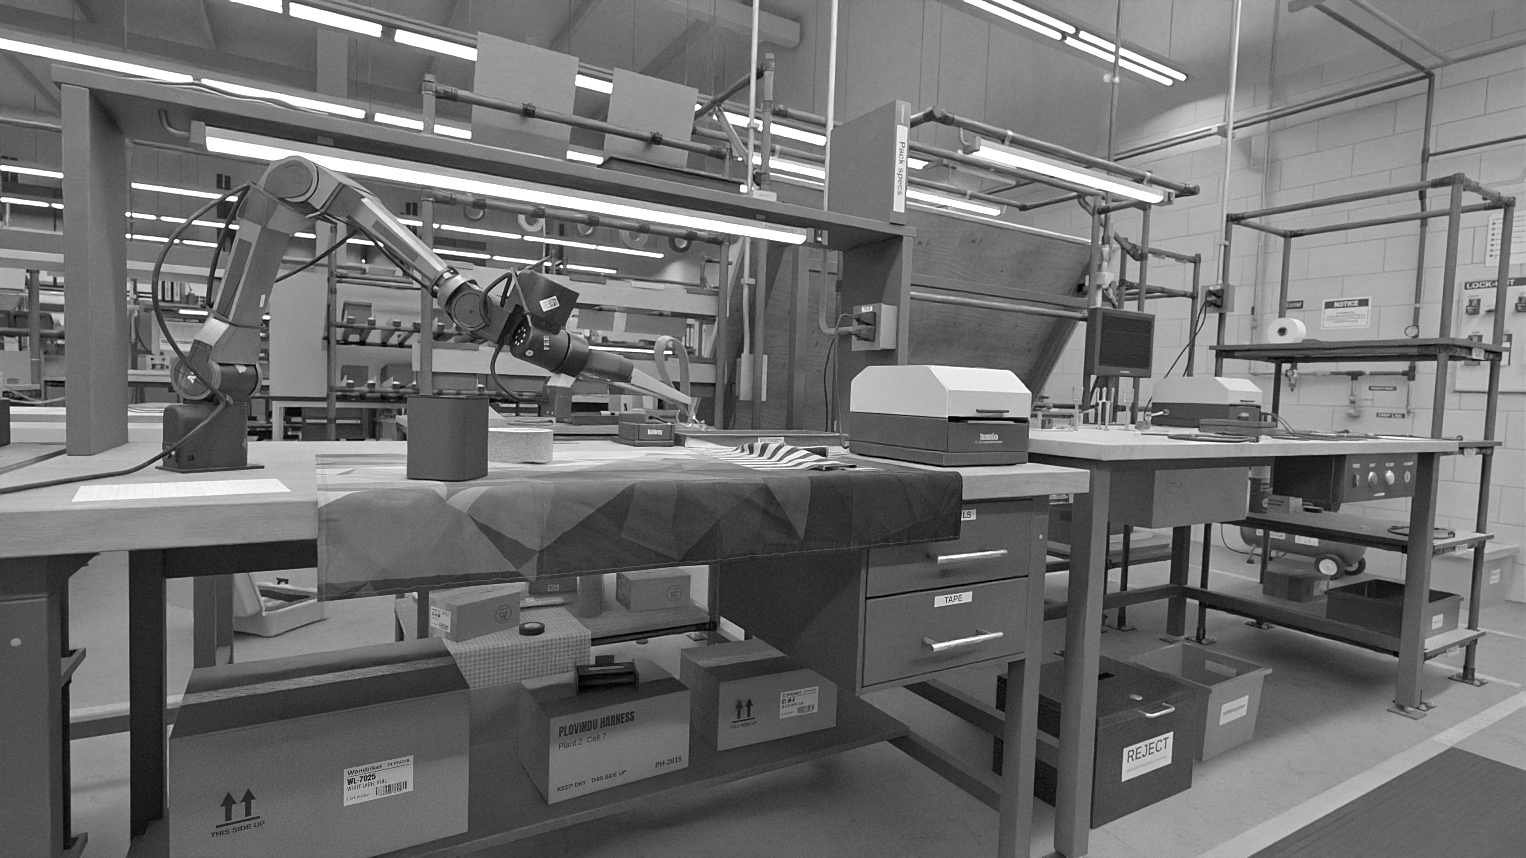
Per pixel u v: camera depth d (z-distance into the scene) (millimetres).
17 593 720
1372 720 2422
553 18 10543
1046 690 1889
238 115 1171
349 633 2889
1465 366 4227
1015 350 3380
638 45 11279
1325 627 2670
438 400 950
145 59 5889
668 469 1196
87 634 2780
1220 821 1798
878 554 1254
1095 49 4994
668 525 1003
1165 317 5723
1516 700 2639
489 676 2025
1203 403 3006
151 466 1011
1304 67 5002
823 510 1132
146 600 1288
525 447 1208
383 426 4666
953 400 1395
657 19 10462
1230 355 3069
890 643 1280
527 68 2010
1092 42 4949
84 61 5778
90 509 705
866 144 1916
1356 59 4687
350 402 4964
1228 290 3025
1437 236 4347
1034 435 1753
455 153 1332
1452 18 4357
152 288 869
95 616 2983
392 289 5034
